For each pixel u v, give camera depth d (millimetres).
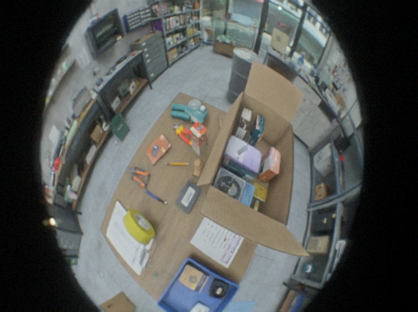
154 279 296
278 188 364
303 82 819
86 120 817
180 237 391
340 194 390
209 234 397
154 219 417
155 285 282
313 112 927
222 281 294
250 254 349
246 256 347
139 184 456
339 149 609
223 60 2451
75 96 713
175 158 535
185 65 2308
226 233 397
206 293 278
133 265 307
